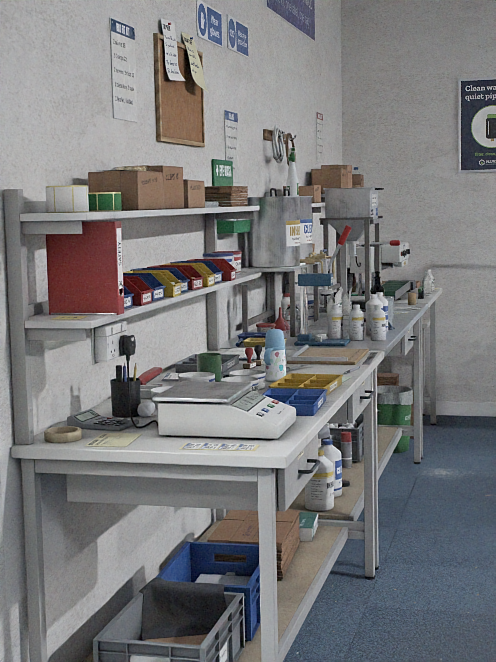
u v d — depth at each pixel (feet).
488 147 24.109
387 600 13.586
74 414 9.768
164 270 11.101
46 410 9.697
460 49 24.032
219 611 10.421
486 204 24.277
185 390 9.442
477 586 14.013
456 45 24.043
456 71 24.106
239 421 9.030
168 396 9.169
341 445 17.432
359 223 19.137
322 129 22.442
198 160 14.093
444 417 24.724
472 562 14.929
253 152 16.902
